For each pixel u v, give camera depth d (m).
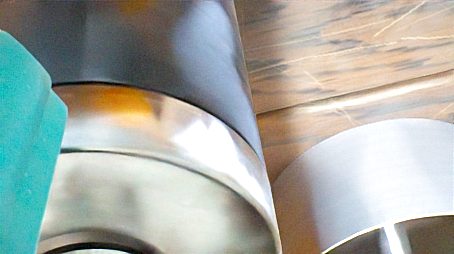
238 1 0.256
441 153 0.290
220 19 0.114
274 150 0.309
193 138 0.087
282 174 0.317
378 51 0.277
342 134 0.304
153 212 0.088
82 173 0.083
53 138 0.064
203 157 0.086
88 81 0.088
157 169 0.083
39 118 0.063
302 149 0.310
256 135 0.105
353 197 0.281
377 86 0.291
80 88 0.087
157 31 0.099
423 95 0.295
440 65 0.285
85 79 0.088
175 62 0.096
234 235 0.093
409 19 0.268
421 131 0.298
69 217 0.088
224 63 0.106
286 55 0.274
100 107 0.085
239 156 0.092
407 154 0.288
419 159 0.286
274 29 0.265
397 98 0.295
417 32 0.273
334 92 0.290
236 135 0.095
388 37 0.273
